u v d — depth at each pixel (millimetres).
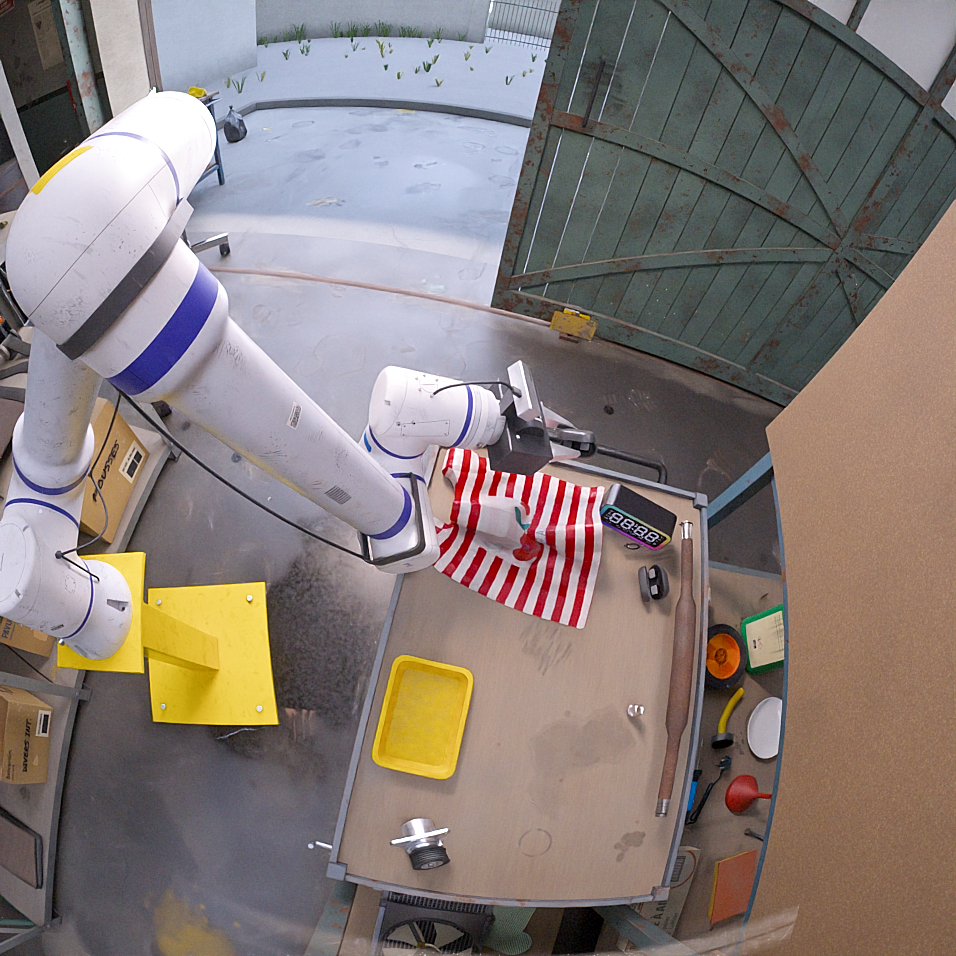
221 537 1322
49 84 823
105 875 641
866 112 690
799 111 823
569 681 708
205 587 1222
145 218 187
